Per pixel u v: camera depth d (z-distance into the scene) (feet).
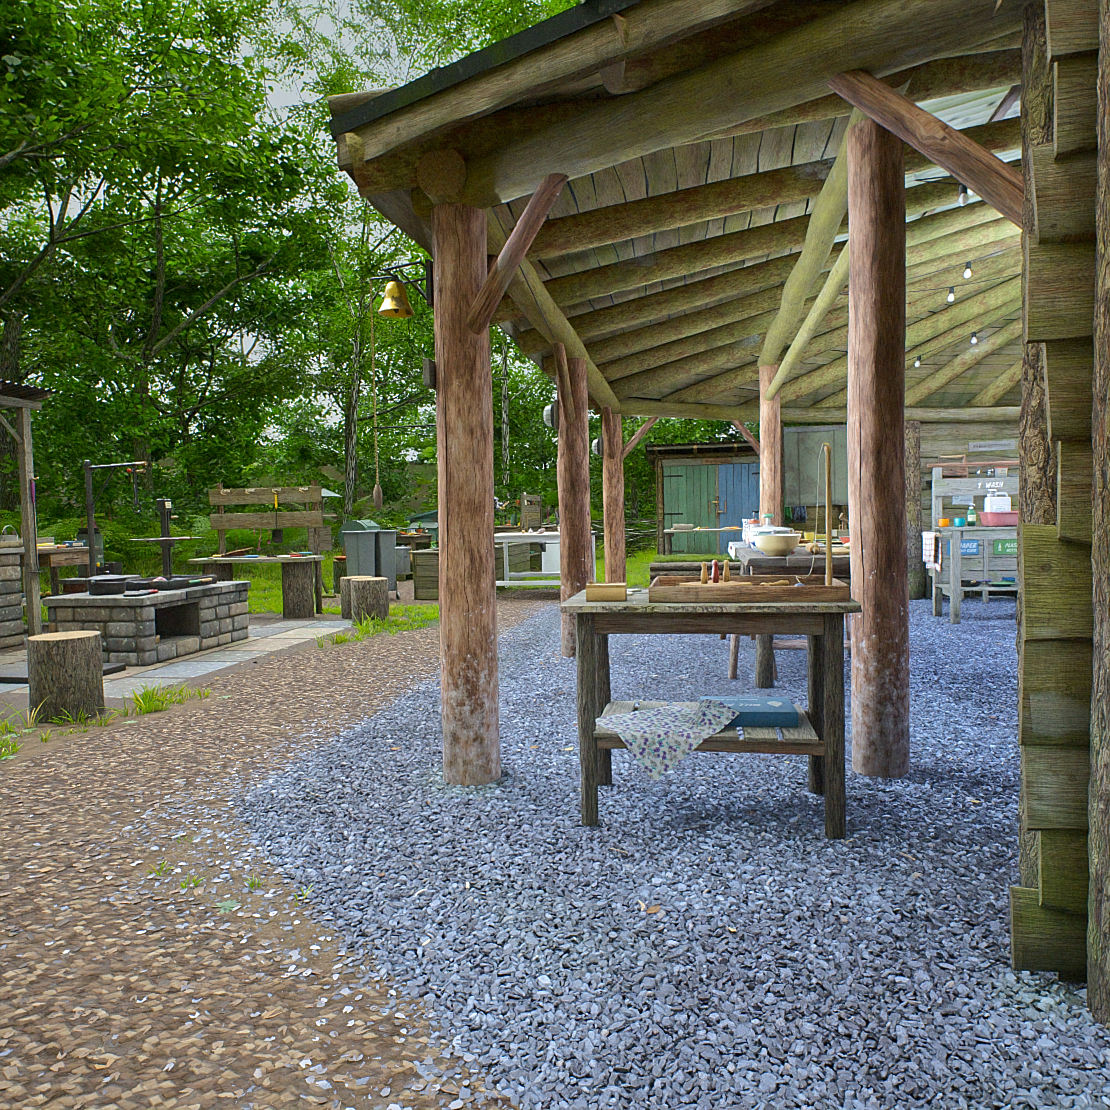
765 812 8.403
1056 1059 4.542
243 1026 5.008
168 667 17.794
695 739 7.846
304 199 70.561
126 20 63.998
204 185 47.922
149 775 10.112
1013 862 7.098
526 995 5.344
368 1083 4.477
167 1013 5.160
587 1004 5.168
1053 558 5.093
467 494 9.377
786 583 8.749
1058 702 5.109
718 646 18.902
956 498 27.752
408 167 9.233
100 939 6.117
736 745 7.855
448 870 7.269
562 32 7.329
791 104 6.832
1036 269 5.030
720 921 6.188
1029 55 5.375
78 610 18.228
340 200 74.389
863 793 8.876
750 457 45.521
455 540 9.388
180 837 8.089
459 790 9.322
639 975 5.471
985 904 6.330
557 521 32.982
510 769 10.036
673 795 8.961
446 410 9.368
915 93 10.127
